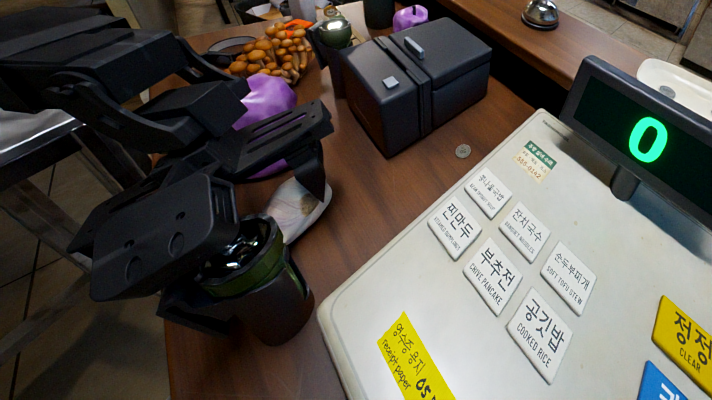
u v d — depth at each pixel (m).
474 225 0.261
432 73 0.376
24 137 0.291
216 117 0.189
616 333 0.217
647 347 0.212
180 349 0.192
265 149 0.215
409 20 0.497
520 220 0.274
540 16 0.515
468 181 0.306
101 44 0.157
